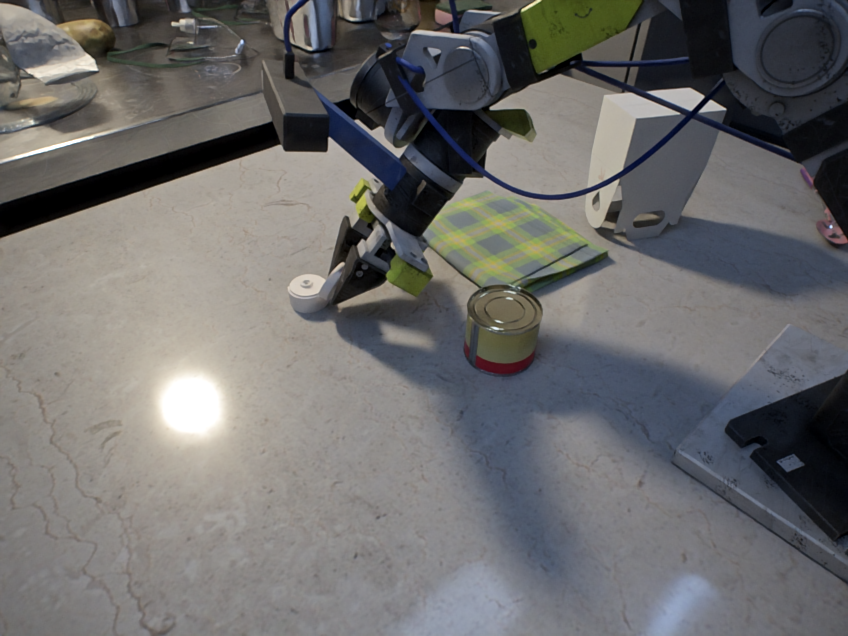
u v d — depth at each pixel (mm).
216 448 436
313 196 721
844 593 362
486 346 479
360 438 445
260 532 386
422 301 571
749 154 838
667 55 1141
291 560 372
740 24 293
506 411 468
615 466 431
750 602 357
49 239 640
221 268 605
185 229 660
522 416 465
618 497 411
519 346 475
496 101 412
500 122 448
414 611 350
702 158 610
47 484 409
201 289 578
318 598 354
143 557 371
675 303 576
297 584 360
